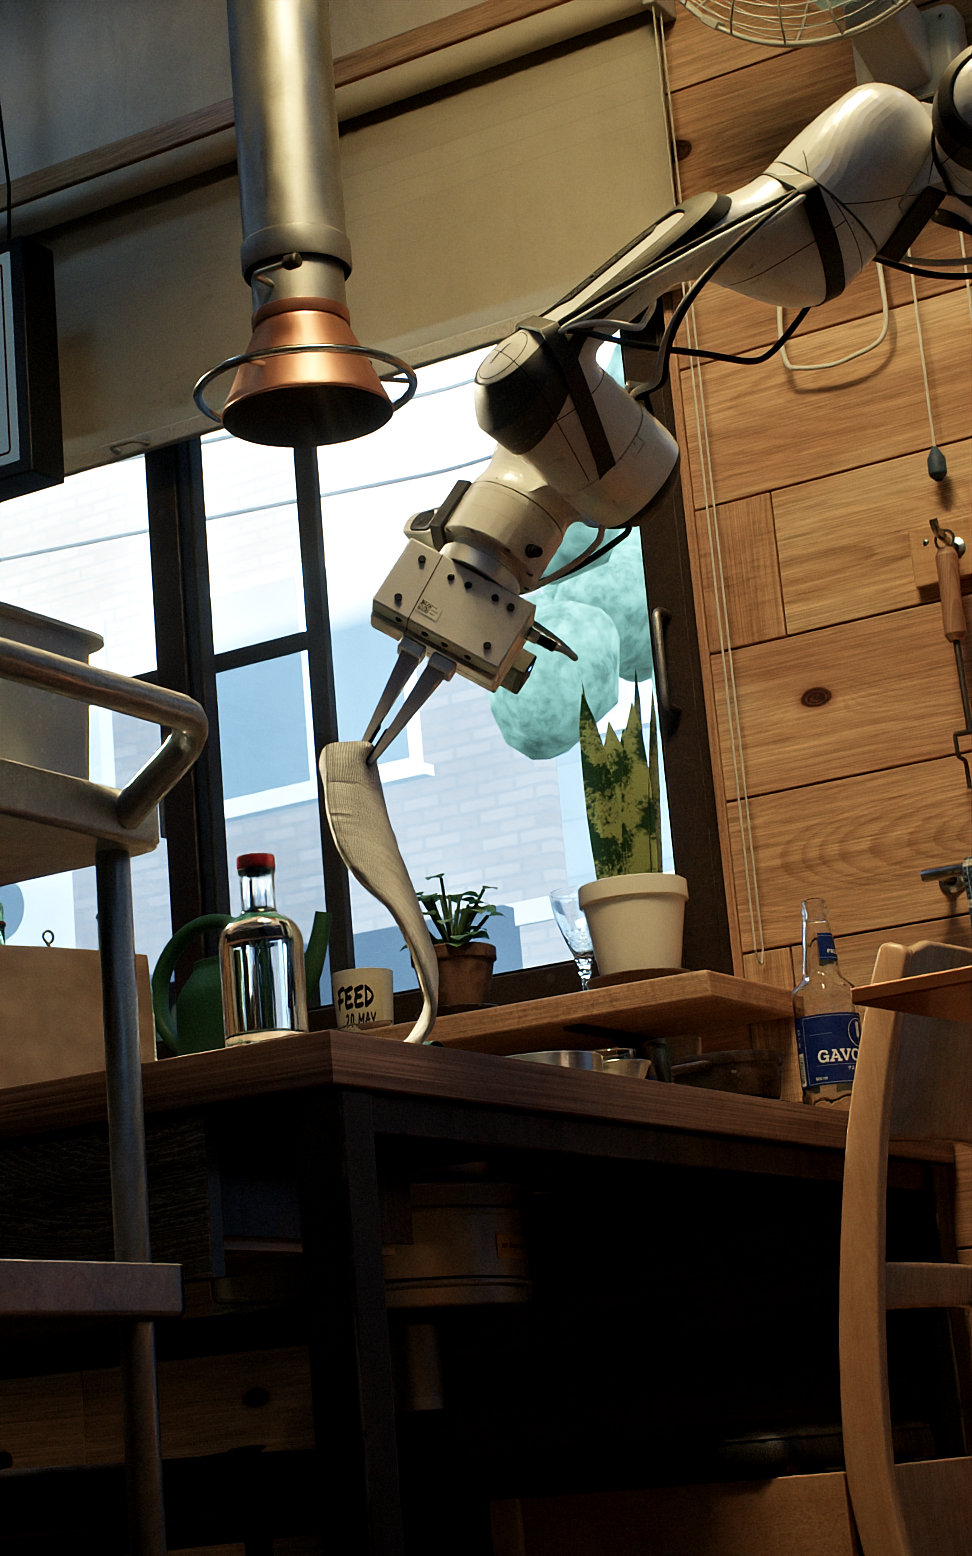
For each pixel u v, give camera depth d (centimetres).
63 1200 215.9
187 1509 275.0
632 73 351.7
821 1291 312.9
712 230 216.7
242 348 375.5
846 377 330.8
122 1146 194.9
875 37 321.6
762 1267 317.0
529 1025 312.3
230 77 387.7
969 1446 295.0
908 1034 261.9
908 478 324.5
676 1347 314.0
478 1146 224.4
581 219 351.4
